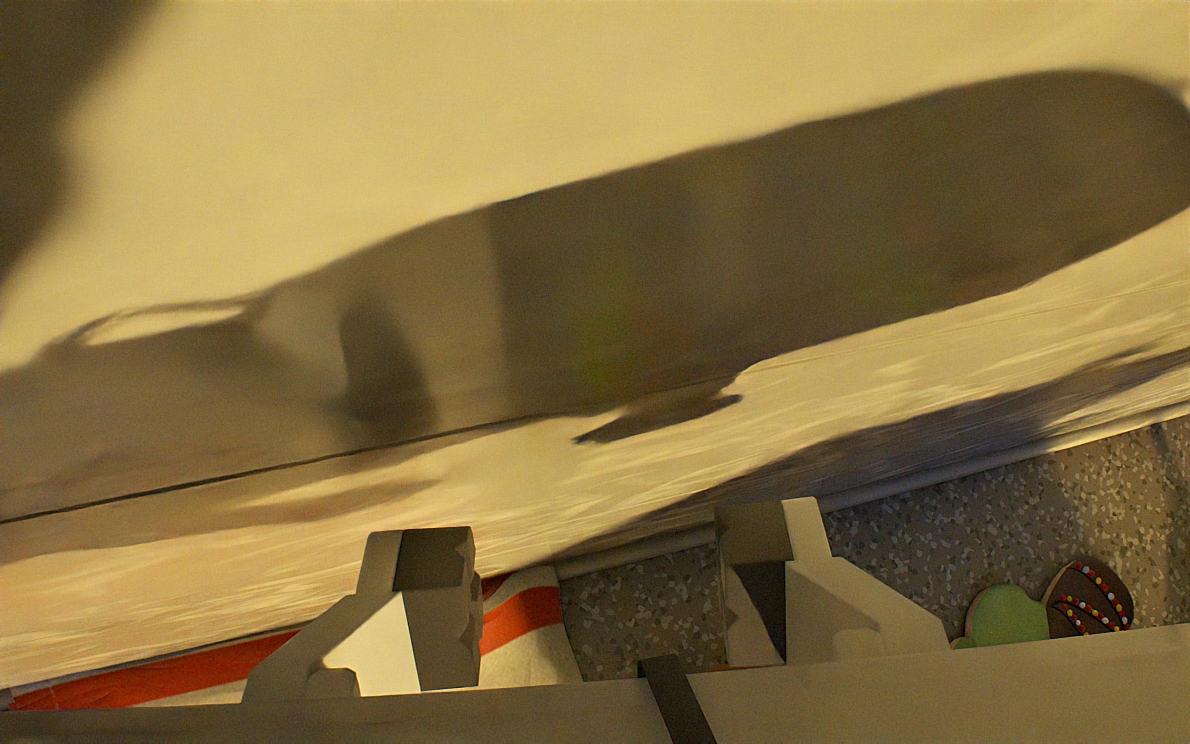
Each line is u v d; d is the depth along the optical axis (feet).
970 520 1.752
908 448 1.279
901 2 0.234
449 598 0.614
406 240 0.292
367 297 0.326
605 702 0.491
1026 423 1.401
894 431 1.059
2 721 0.506
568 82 0.232
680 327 0.456
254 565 0.808
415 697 0.506
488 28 0.204
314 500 0.617
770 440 0.877
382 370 0.404
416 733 0.484
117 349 0.312
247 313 0.312
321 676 0.555
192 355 0.334
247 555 0.752
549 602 1.521
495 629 1.477
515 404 0.514
